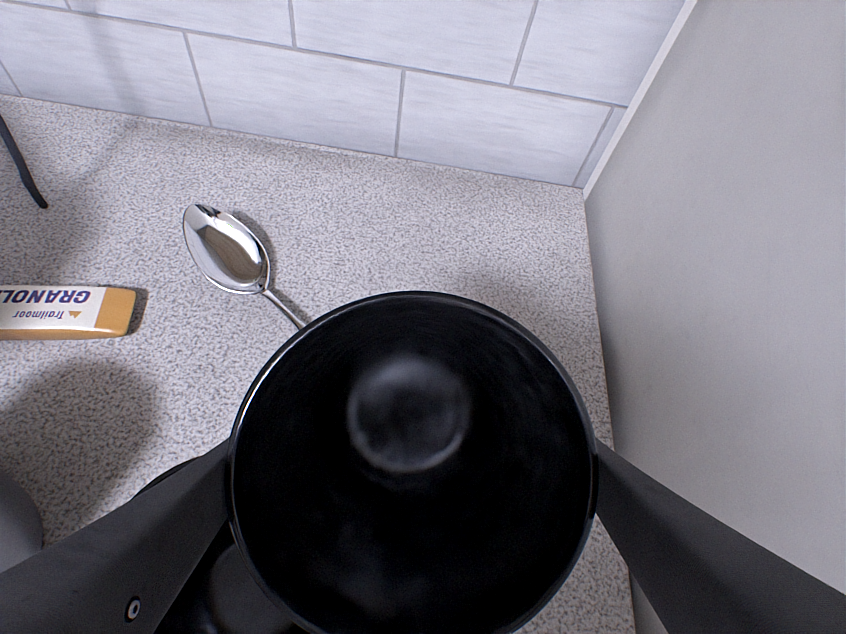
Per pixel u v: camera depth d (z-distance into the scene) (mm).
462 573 129
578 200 391
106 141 360
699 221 248
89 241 312
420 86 336
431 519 158
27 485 233
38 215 317
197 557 92
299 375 125
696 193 255
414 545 145
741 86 230
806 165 184
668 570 78
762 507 182
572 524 110
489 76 325
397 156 389
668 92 300
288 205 349
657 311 277
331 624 109
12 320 260
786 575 66
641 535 87
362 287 319
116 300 278
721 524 79
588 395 298
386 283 324
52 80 359
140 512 81
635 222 320
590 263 357
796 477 169
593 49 303
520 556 121
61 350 271
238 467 104
